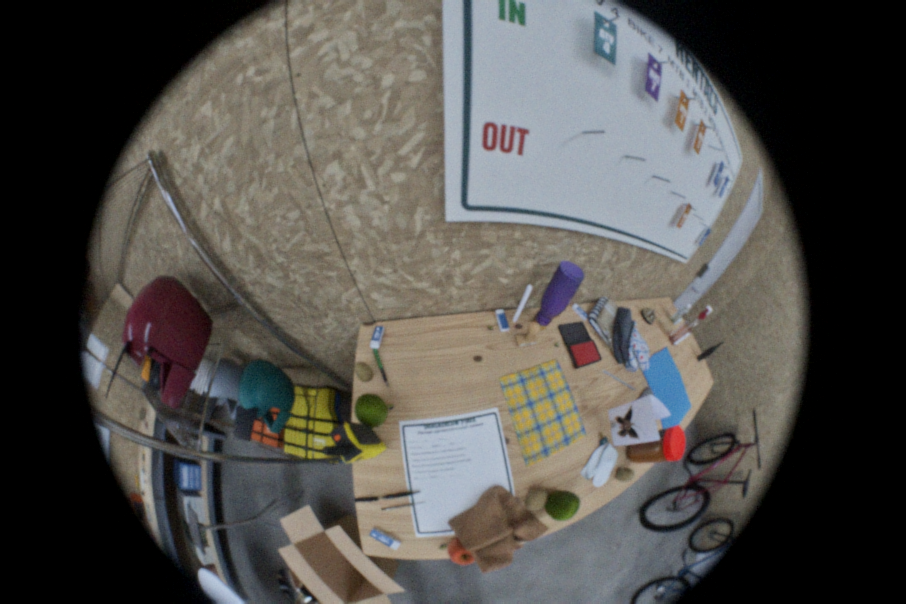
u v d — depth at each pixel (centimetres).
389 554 16.4
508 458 30.5
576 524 56.0
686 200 15.0
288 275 33.5
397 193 25.1
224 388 42.5
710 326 65.1
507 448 31.9
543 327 47.9
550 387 38.9
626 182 18.8
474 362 44.0
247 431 33.2
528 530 17.9
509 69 7.7
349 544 37.5
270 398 46.8
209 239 17.2
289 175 17.0
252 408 39.1
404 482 27.8
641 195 19.9
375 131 15.8
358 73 7.5
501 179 22.8
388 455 31.3
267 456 81.8
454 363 44.0
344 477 86.4
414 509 24.0
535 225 31.9
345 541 38.4
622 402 33.7
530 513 21.1
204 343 22.6
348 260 34.4
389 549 17.3
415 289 44.2
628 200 22.0
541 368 41.9
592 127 12.4
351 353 67.9
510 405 37.2
